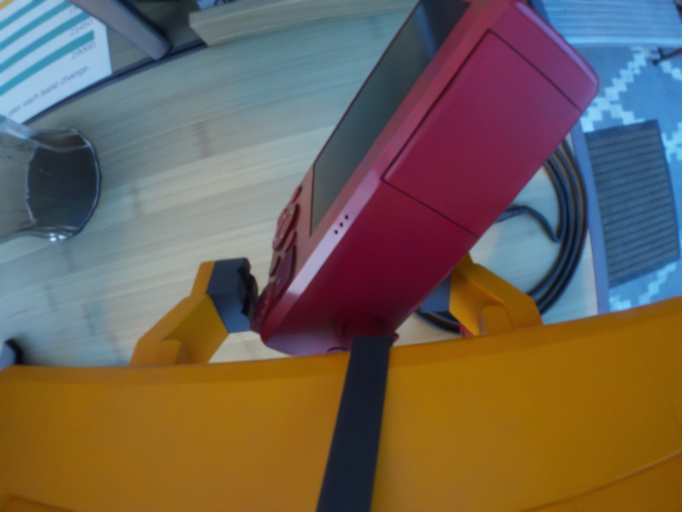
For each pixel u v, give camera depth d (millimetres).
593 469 56
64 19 202
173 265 218
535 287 213
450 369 77
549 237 210
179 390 82
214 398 79
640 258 880
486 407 70
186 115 208
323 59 203
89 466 69
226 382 82
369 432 65
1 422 77
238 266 125
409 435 69
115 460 70
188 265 218
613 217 872
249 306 127
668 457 52
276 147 209
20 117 210
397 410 73
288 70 204
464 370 76
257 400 78
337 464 61
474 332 115
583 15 609
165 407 79
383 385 74
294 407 76
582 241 207
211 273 124
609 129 851
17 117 210
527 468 60
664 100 832
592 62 833
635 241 876
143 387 83
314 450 69
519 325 91
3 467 67
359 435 65
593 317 81
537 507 55
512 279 213
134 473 68
